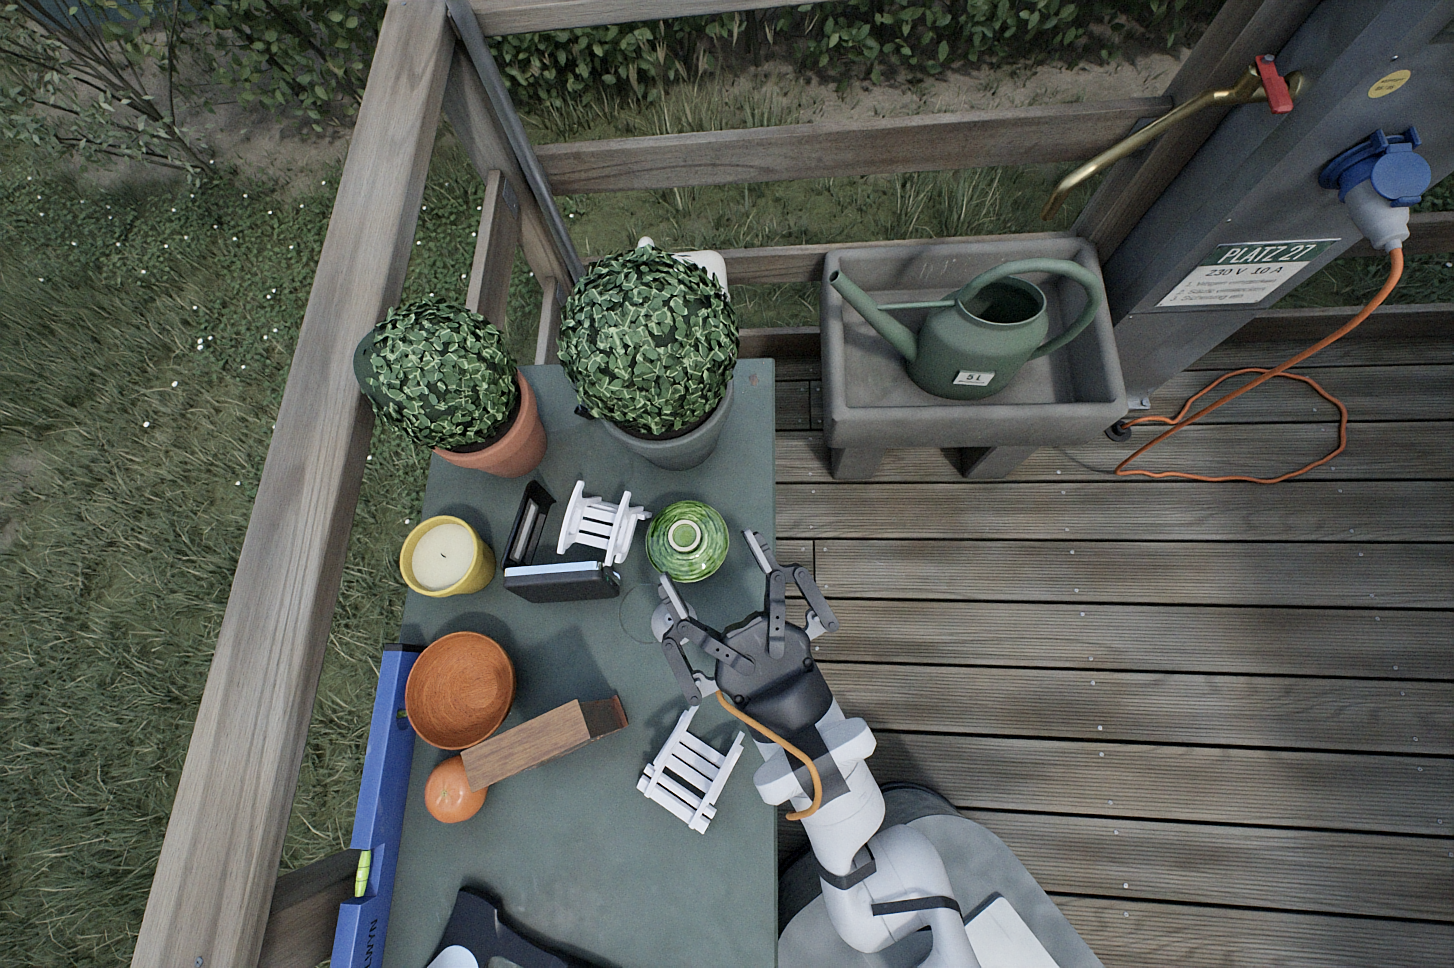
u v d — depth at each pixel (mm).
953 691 1265
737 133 936
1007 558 1333
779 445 1479
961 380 1066
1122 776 1183
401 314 513
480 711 627
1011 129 901
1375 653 1194
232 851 468
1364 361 1371
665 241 2299
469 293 906
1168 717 1204
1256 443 1344
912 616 1320
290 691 503
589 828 589
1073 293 1119
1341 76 681
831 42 2247
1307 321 1331
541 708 630
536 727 476
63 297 2584
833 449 1405
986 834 924
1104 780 1184
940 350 1027
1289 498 1301
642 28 2189
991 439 1100
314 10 2562
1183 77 839
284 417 587
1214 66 782
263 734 493
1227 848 1127
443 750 629
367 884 572
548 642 650
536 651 649
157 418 2338
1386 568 1237
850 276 1190
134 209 2731
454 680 638
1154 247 1003
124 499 2258
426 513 715
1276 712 1184
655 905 562
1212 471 1337
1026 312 1034
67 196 2821
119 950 1762
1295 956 1068
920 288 1218
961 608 1313
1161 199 986
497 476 718
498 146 936
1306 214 842
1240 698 1199
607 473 702
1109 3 2253
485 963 553
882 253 1134
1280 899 1095
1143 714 1211
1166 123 746
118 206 2738
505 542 691
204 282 2562
